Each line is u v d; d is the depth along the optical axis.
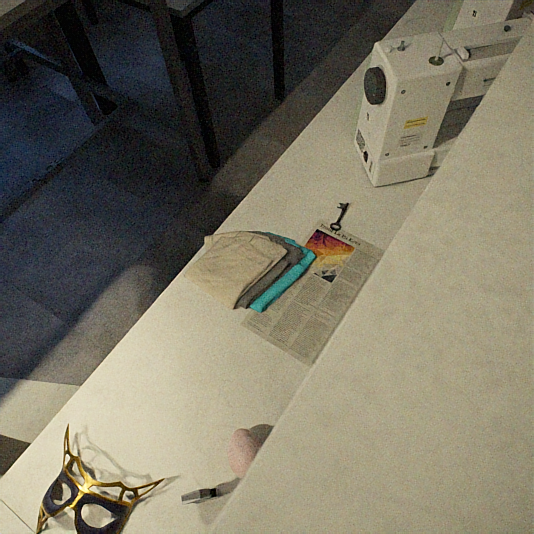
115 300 1.717
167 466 0.724
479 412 0.140
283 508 0.129
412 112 0.826
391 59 0.778
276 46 2.004
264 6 2.688
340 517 0.128
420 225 0.177
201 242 1.835
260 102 2.253
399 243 0.174
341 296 0.865
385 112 0.830
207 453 0.731
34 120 2.265
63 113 2.282
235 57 2.449
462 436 0.137
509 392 0.143
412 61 0.773
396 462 0.134
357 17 2.585
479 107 0.210
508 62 0.225
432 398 0.143
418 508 0.128
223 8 2.698
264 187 1.013
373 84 0.803
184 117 1.676
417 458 0.134
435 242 0.173
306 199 0.990
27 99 2.352
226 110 2.235
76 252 1.840
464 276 0.165
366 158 0.980
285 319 0.846
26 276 1.792
